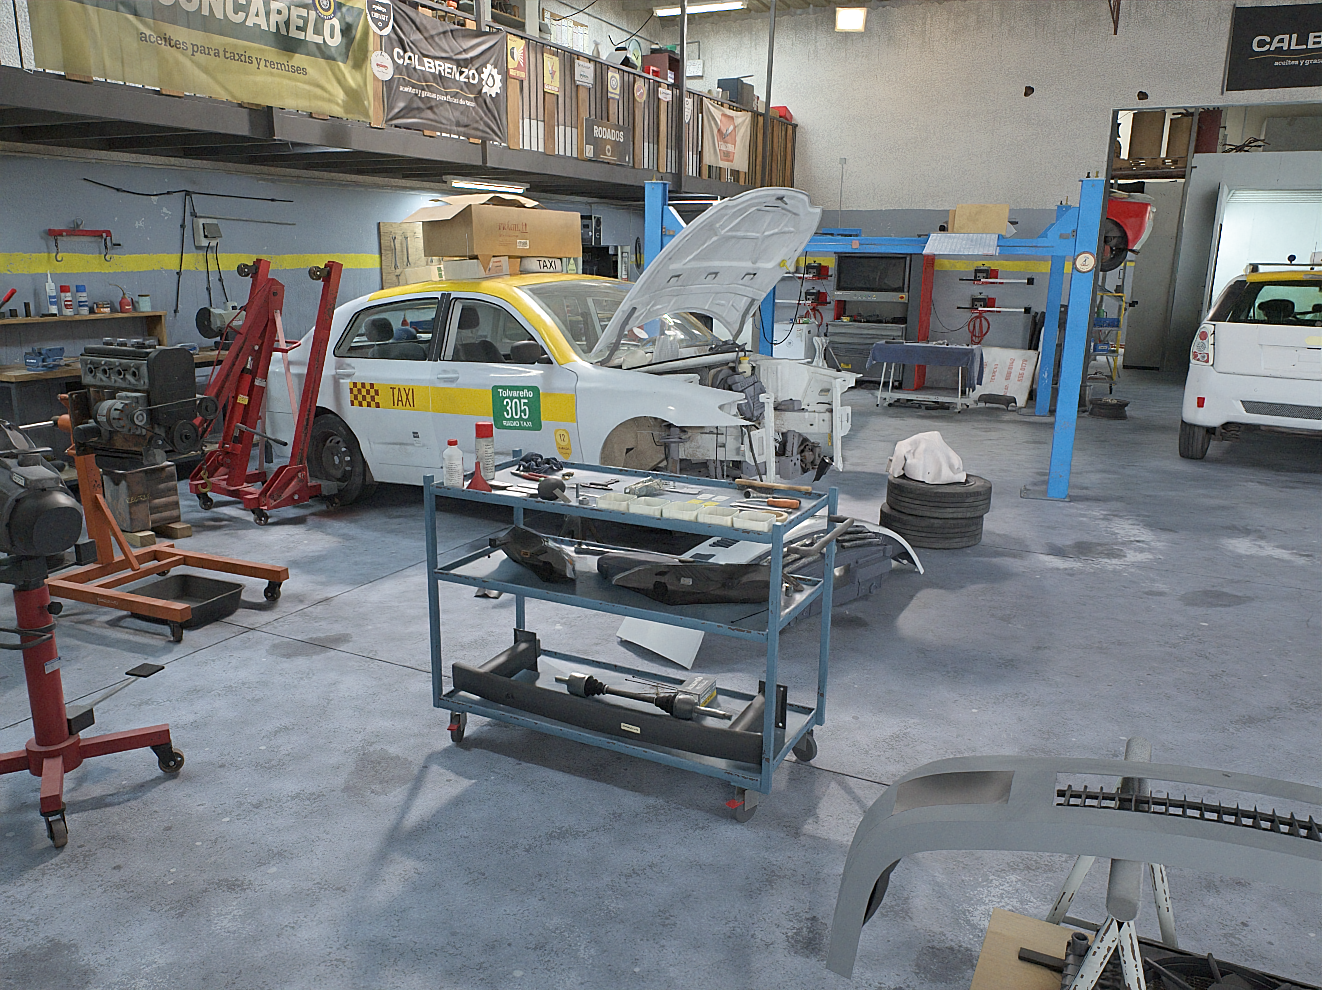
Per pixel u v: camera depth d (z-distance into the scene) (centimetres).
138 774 337.7
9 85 456.1
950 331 1313.6
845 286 1310.5
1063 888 228.4
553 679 380.1
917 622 486.3
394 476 649.3
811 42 1314.6
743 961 253.2
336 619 479.2
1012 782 192.5
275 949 255.1
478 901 274.9
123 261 734.9
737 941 260.5
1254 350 798.5
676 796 329.0
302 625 471.1
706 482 354.1
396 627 470.3
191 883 280.8
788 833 309.0
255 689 403.0
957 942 261.4
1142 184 1608.4
